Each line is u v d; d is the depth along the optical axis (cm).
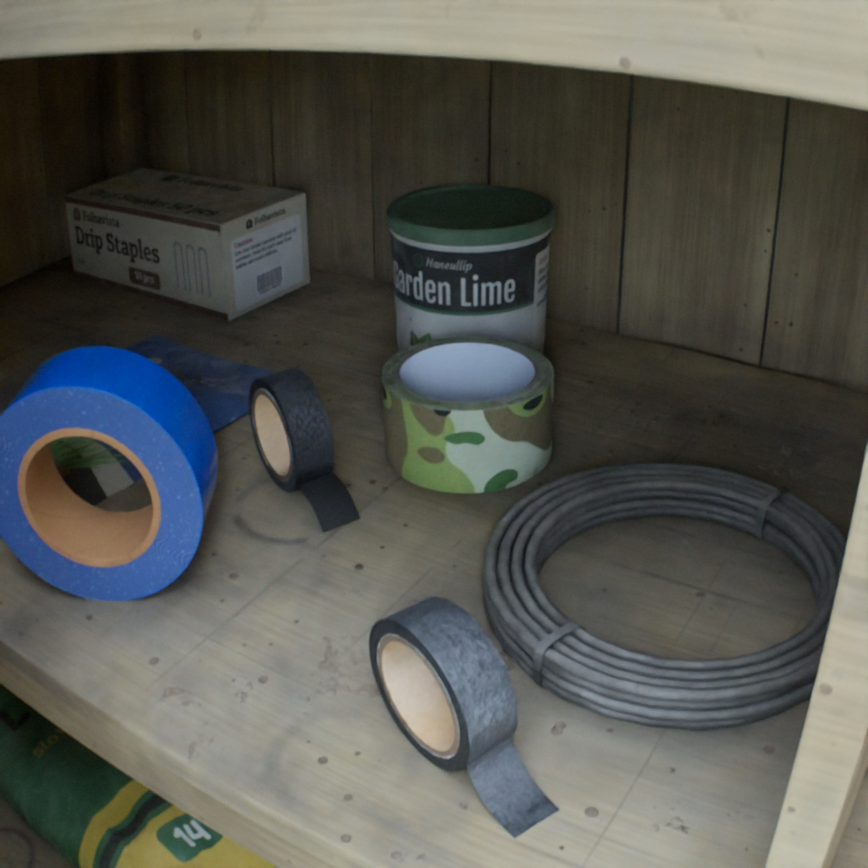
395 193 92.4
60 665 46.4
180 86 98.8
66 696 45.7
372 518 60.2
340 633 50.8
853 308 77.9
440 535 59.0
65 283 94.5
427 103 86.7
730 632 52.3
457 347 68.9
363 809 40.6
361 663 48.9
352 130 91.6
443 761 42.2
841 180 73.9
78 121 98.0
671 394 76.2
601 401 74.8
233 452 66.2
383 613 52.5
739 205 78.6
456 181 88.9
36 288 93.4
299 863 41.9
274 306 89.0
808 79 18.7
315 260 100.3
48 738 80.8
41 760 78.1
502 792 41.3
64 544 49.7
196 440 49.9
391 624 41.4
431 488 63.2
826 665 25.1
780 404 75.6
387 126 89.6
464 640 40.4
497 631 50.3
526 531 55.3
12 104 88.5
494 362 69.4
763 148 75.6
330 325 85.4
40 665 46.2
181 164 103.3
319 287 93.3
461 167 88.1
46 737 80.9
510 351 68.3
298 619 51.5
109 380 46.6
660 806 41.7
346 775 42.3
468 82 84.1
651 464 62.1
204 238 83.2
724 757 44.3
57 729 81.6
